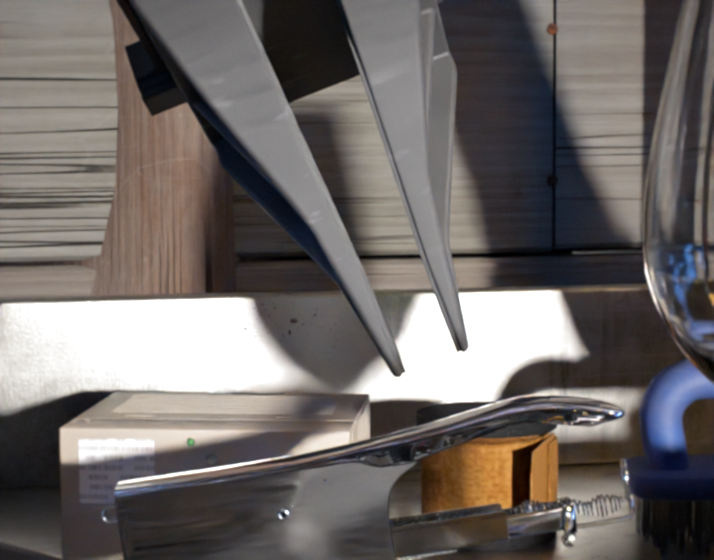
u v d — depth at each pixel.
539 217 1.009
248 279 0.982
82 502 0.705
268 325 0.881
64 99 0.956
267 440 0.695
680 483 0.713
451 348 0.899
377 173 0.990
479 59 0.995
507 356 0.905
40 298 0.863
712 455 0.758
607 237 1.018
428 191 0.358
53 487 0.869
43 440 0.866
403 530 0.572
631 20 1.009
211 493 0.568
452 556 0.720
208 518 0.569
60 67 0.954
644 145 1.017
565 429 0.914
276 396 0.786
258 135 0.352
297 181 0.355
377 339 0.367
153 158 0.958
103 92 0.959
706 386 0.722
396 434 0.575
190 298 0.873
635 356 0.917
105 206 0.965
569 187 1.011
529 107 1.003
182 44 0.340
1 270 0.959
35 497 0.845
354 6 0.342
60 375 0.865
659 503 0.714
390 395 0.895
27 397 0.863
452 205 1.000
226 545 0.570
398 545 0.572
